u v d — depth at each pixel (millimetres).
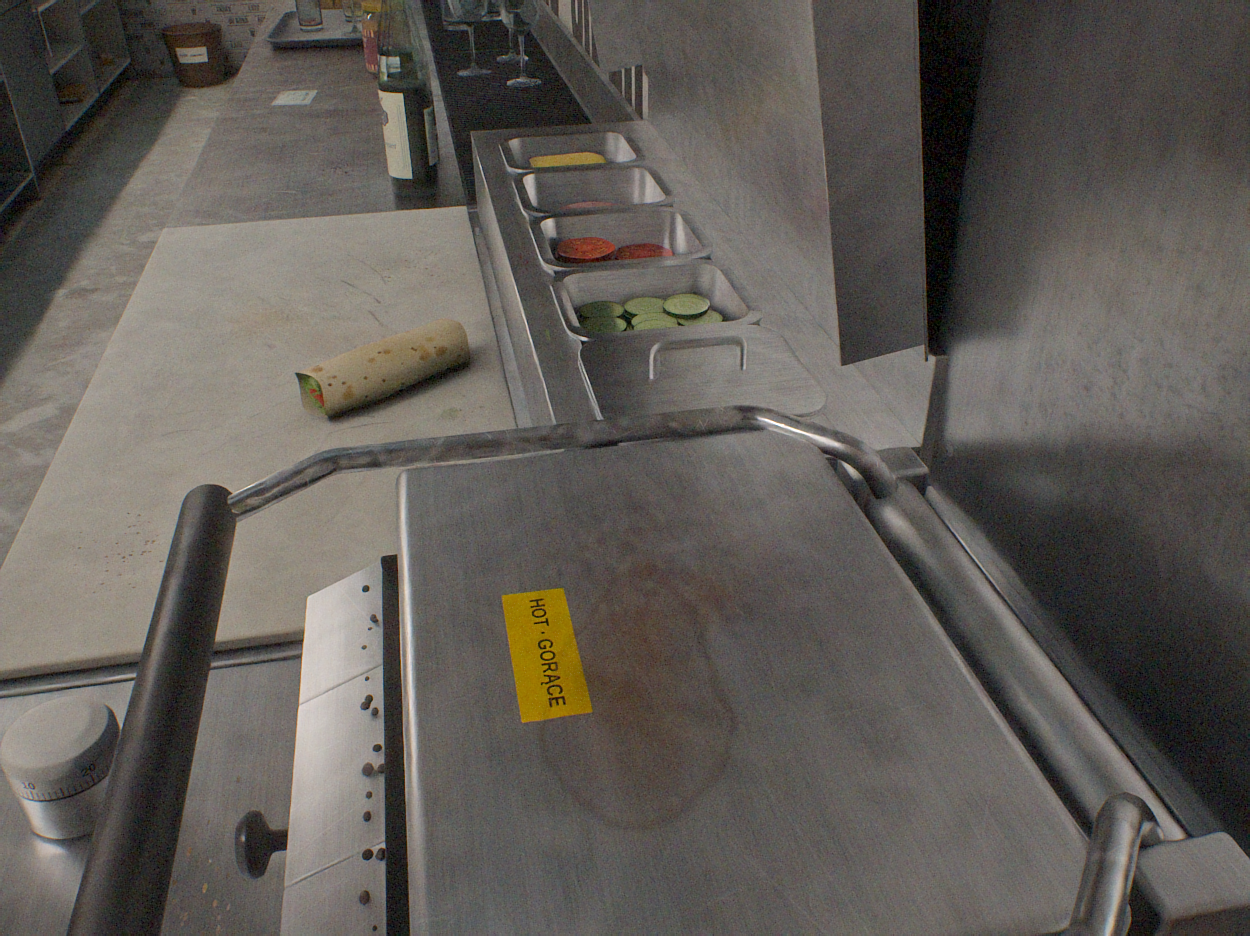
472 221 1510
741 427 658
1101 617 589
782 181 959
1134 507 549
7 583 806
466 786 418
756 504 581
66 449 971
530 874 384
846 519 568
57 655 738
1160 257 508
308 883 497
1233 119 453
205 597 516
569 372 869
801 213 927
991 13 629
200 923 575
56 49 5267
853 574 528
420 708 454
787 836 397
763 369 854
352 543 844
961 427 723
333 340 1158
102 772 614
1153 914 396
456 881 382
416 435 985
